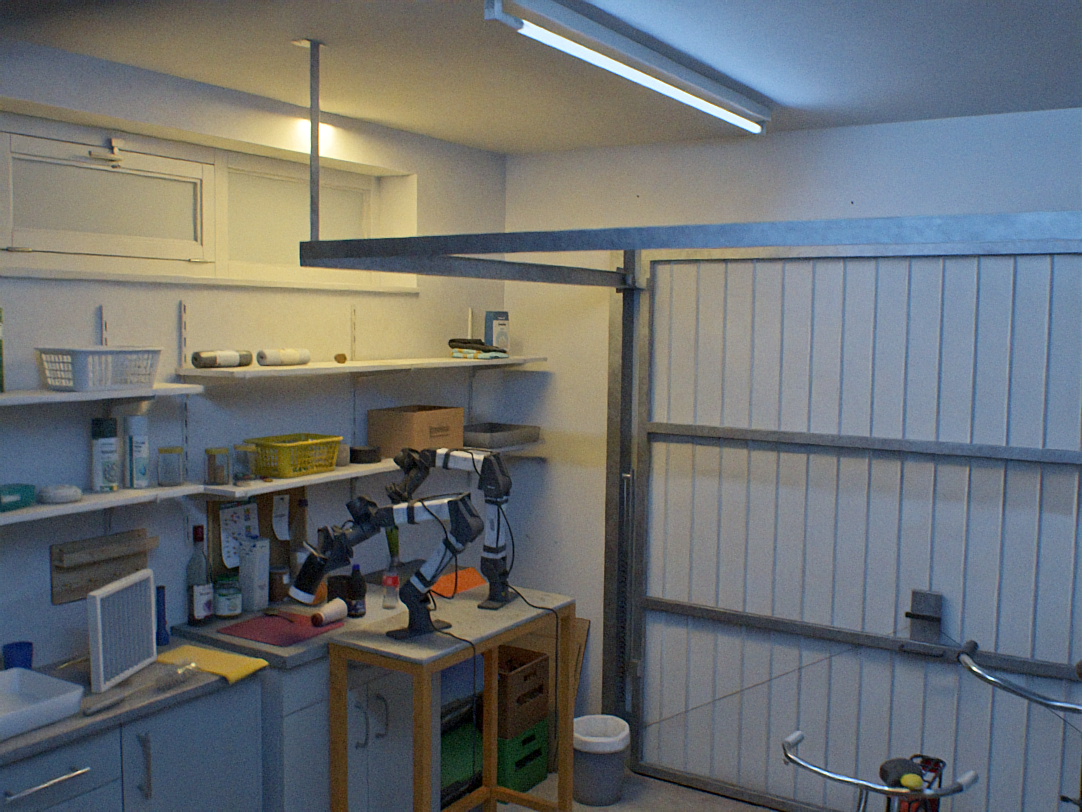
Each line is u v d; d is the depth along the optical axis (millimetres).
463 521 2945
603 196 4250
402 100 3373
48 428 2774
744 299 3935
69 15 128
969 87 3059
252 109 3304
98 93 2843
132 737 2533
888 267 3643
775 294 3869
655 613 4214
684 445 4103
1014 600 3482
